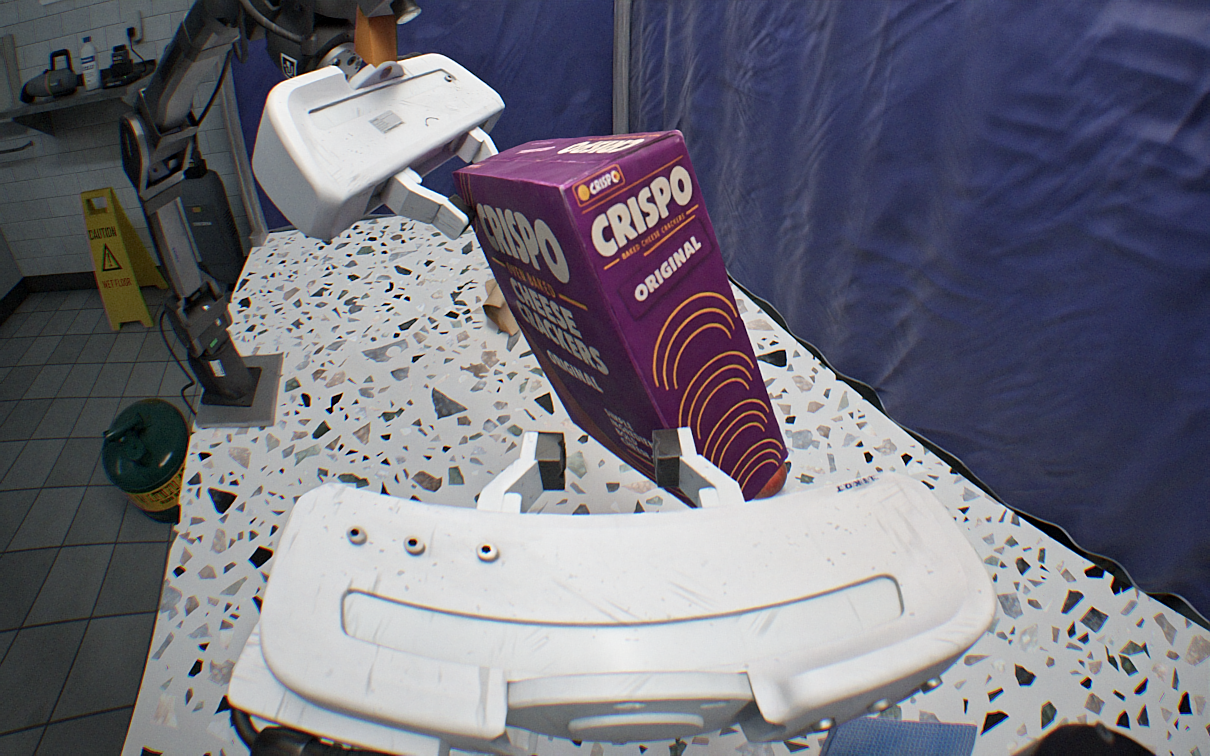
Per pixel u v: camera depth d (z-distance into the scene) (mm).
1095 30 325
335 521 71
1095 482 297
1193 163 252
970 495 399
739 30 759
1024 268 396
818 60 616
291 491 285
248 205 691
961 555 79
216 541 163
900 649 52
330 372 483
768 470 218
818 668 50
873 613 71
